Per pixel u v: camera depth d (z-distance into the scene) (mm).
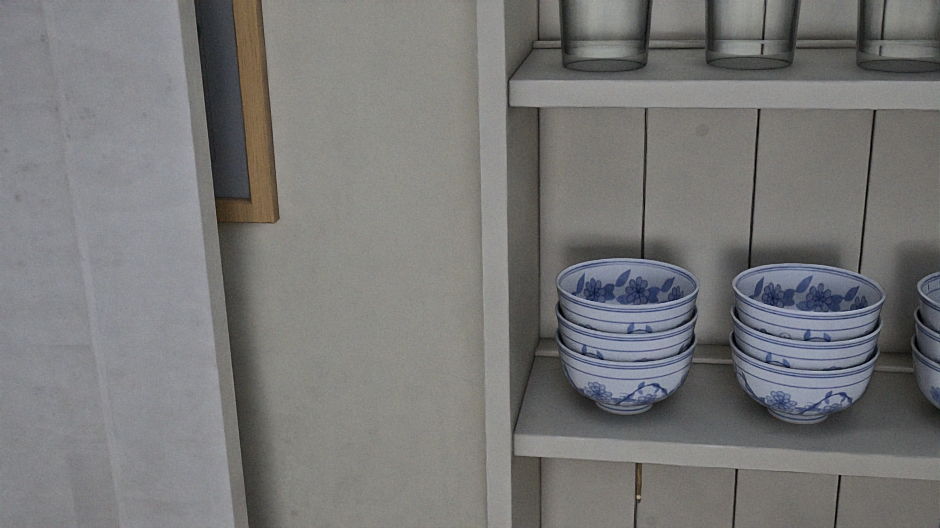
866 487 1047
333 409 1134
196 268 930
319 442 1150
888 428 862
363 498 1163
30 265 955
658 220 996
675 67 810
